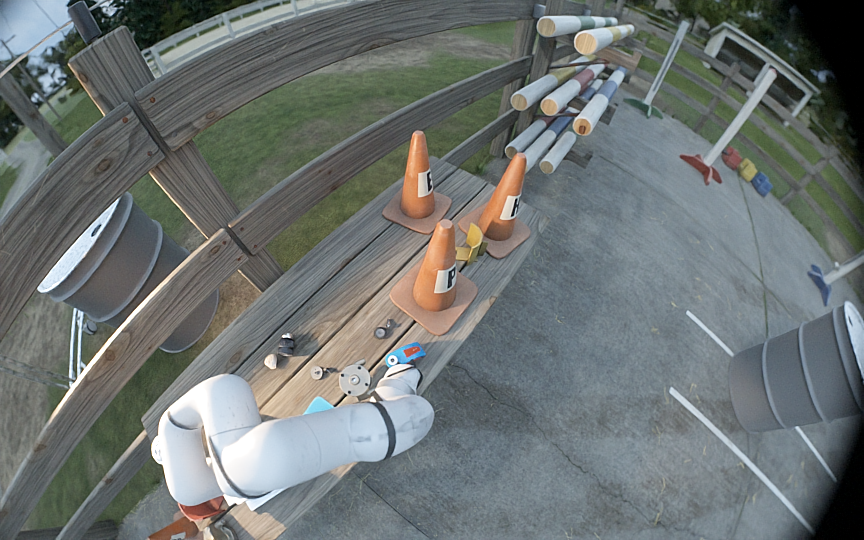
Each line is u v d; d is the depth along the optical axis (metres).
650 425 0.962
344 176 0.820
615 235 1.556
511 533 0.839
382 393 0.442
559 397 1.116
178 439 0.333
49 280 0.645
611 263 1.450
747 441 0.731
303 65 0.478
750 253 1.382
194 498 0.296
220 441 0.258
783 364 0.579
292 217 0.759
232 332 0.732
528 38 1.128
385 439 0.297
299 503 0.505
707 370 1.023
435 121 0.989
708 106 2.081
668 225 1.583
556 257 1.498
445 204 0.901
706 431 0.857
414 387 0.473
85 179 0.280
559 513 0.849
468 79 0.966
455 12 0.644
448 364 1.250
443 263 0.556
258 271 0.809
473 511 0.912
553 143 1.440
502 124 1.518
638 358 1.145
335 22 0.448
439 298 0.663
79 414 0.429
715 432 0.835
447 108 0.988
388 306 0.743
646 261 1.437
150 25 14.381
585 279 1.410
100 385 0.470
